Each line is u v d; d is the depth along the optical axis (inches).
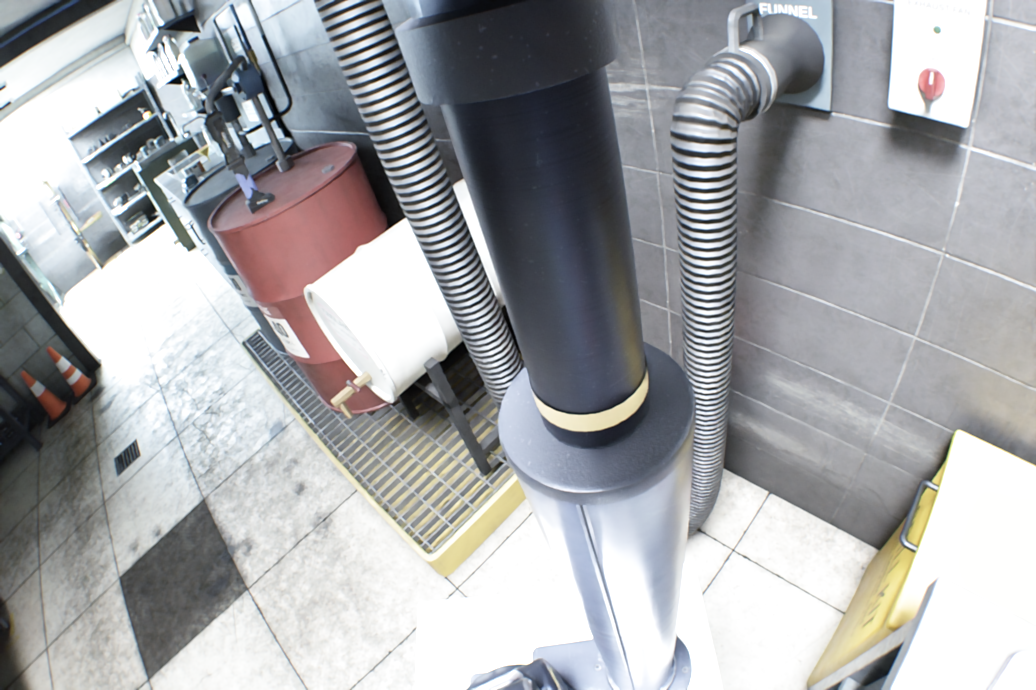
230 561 67.87
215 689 52.38
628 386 4.38
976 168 21.12
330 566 64.19
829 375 39.93
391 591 59.84
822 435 44.74
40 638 60.72
